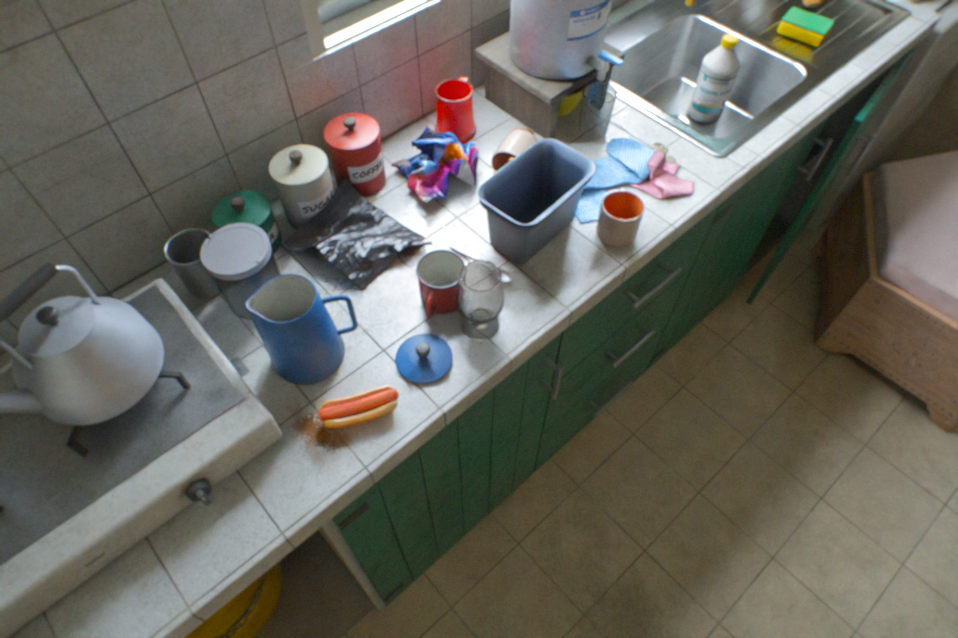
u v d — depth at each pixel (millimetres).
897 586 1716
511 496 1864
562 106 1398
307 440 1000
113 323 860
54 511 852
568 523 1819
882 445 1944
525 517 1829
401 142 1395
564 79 1298
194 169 1128
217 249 1049
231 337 1110
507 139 1285
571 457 1931
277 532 920
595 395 1724
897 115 2022
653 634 1655
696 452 1936
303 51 1128
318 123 1252
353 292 1164
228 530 922
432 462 1163
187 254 1153
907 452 1931
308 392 1048
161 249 1187
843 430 1973
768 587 1717
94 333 834
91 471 883
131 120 996
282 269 1196
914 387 1956
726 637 1650
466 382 1056
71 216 1028
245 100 1111
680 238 1343
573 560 1761
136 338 875
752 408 2018
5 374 972
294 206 1188
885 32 1607
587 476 1897
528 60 1284
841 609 1685
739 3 1703
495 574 1742
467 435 1202
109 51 912
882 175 1999
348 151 1195
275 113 1170
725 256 1740
